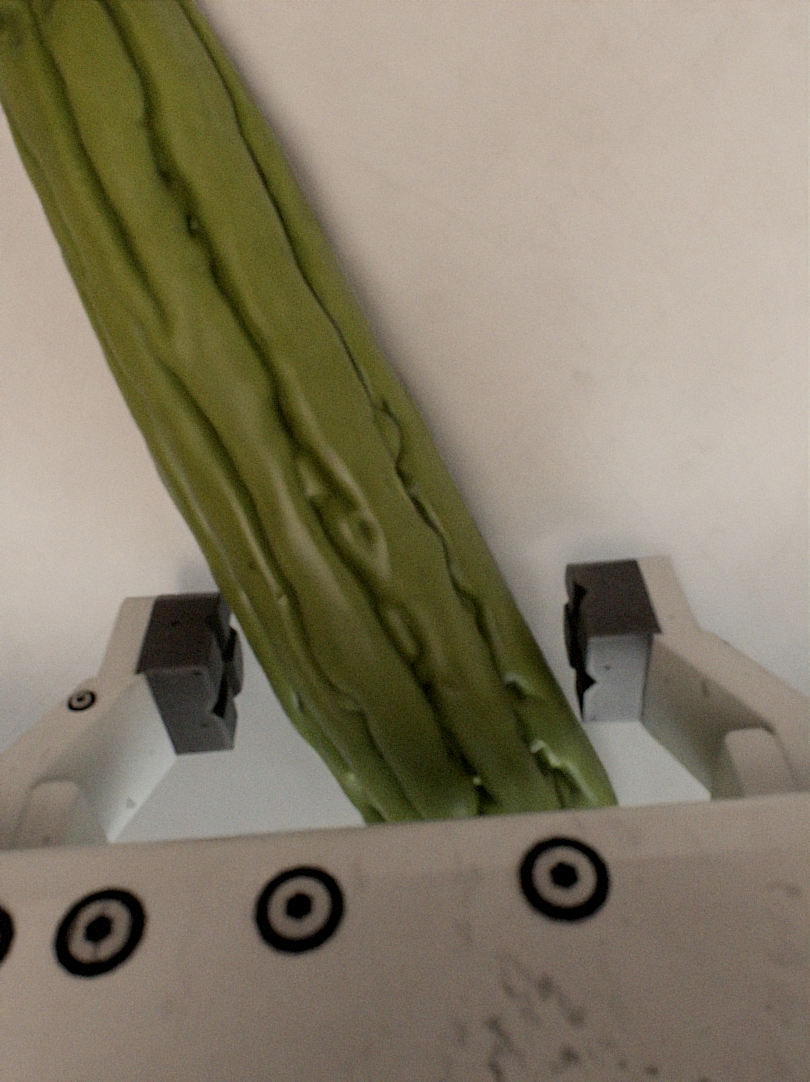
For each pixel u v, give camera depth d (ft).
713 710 0.363
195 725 0.410
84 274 0.372
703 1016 0.236
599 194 0.465
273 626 0.379
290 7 0.454
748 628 0.493
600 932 0.254
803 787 0.314
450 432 0.481
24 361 0.478
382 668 0.368
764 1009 0.236
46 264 0.471
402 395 0.390
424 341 0.475
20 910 0.272
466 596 0.391
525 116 0.460
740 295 0.471
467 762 0.389
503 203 0.466
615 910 0.259
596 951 0.250
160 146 0.365
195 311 0.355
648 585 0.403
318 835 0.289
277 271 0.364
